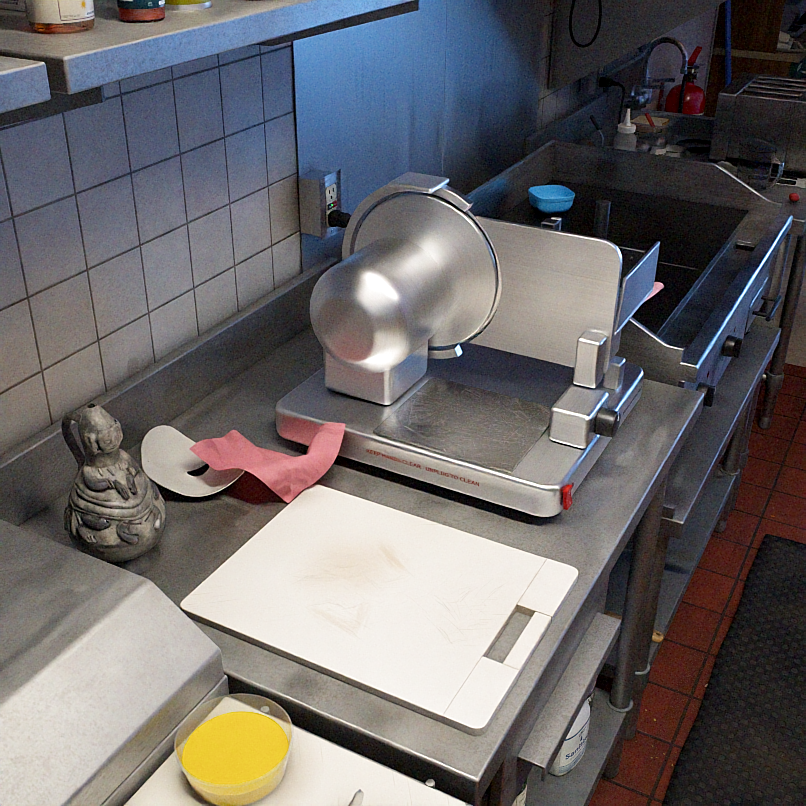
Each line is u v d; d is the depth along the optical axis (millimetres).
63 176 1317
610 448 1542
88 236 1383
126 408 1500
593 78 2972
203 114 1533
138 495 1234
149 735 1000
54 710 953
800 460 3178
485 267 1474
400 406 1502
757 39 4293
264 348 1791
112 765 956
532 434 1435
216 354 1668
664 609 2269
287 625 1179
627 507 1408
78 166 1336
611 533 1356
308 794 988
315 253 1908
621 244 2244
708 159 2800
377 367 1453
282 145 1735
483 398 1524
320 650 1143
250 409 1639
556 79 2768
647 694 2315
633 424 1605
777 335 2537
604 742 1938
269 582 1246
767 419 3320
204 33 1007
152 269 1516
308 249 1883
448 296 1505
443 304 1495
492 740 1047
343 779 1004
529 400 1528
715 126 2753
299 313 1867
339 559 1286
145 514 1236
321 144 1835
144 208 1468
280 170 1748
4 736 916
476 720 1055
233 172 1633
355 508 1382
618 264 1377
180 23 1008
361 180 1994
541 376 1595
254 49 1604
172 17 1040
